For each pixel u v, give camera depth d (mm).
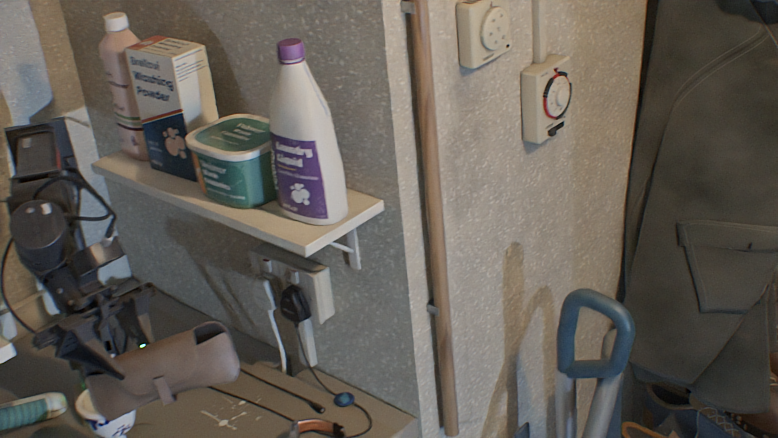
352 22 1251
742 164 1642
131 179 1489
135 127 1513
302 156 1259
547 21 1484
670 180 1705
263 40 1384
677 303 1769
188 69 1390
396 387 1514
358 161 1355
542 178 1589
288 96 1237
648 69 1707
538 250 1638
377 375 1535
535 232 1616
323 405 1553
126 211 1864
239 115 1439
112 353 1527
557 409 1558
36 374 1700
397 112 1278
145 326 1198
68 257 1191
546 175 1596
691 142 1665
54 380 1679
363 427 1498
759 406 1823
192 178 1457
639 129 1752
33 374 1700
